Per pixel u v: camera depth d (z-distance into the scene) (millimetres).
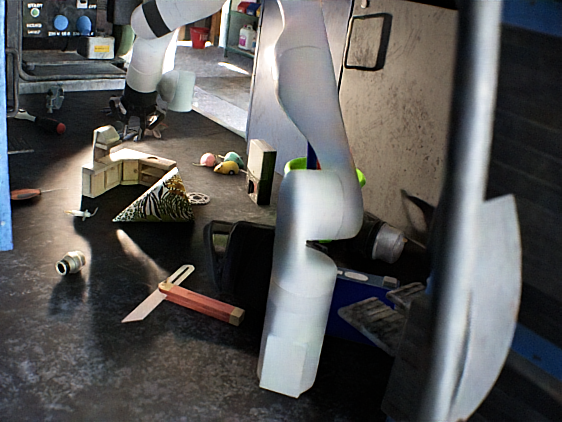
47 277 1021
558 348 500
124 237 1205
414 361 610
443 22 1157
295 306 773
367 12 1321
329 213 719
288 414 795
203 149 1806
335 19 1410
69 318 921
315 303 774
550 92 445
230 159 1695
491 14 296
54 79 2171
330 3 1415
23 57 2261
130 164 1448
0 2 858
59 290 989
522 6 481
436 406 346
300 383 819
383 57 1305
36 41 2195
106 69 2494
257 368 869
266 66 1666
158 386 809
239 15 6470
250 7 6457
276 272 778
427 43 1199
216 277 926
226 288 915
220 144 1876
